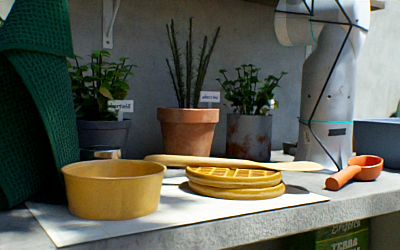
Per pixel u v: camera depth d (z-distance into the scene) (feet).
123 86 2.922
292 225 2.106
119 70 2.730
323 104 3.018
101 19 3.172
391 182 2.793
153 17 3.413
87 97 2.591
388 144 3.341
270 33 4.147
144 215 1.809
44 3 1.862
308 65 3.093
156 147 3.543
